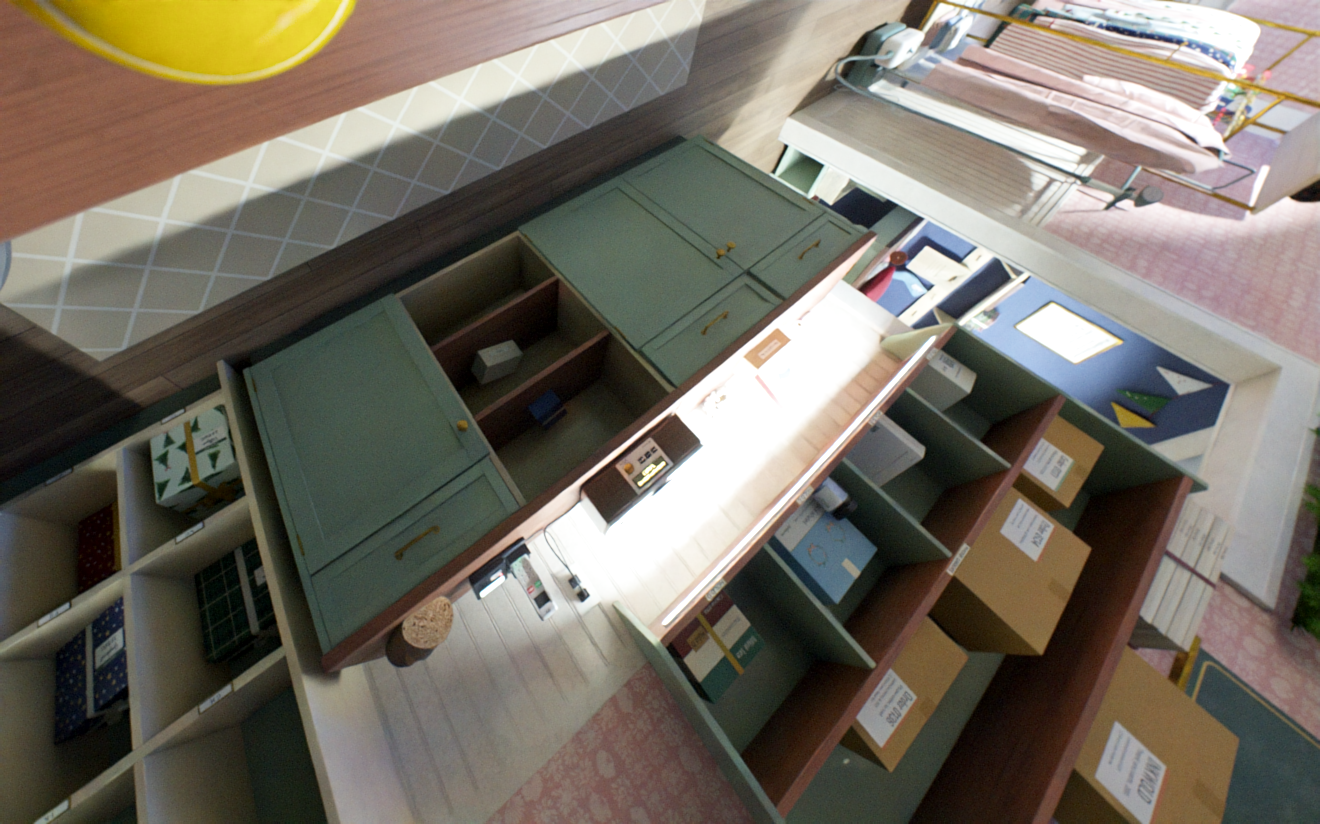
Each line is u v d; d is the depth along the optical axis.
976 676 0.987
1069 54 2.199
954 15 2.619
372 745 0.911
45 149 0.099
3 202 0.100
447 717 1.004
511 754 0.958
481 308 1.749
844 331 1.630
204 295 1.122
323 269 1.303
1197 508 0.985
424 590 0.873
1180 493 0.997
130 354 1.104
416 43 0.135
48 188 0.103
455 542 0.945
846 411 1.433
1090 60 2.147
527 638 1.096
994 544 0.980
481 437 1.114
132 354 1.107
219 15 0.058
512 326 1.466
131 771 0.762
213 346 1.243
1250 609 1.032
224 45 0.062
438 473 1.042
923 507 1.227
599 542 1.231
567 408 1.484
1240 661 0.972
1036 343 2.696
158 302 1.059
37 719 0.875
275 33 0.065
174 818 0.739
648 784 0.918
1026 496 1.109
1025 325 2.696
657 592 1.146
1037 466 1.097
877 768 0.904
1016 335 2.771
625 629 1.098
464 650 1.086
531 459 1.381
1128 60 2.045
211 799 0.824
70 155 0.102
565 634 1.098
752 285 1.357
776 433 1.403
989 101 2.071
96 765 0.931
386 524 0.979
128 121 0.105
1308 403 1.332
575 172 1.716
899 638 0.866
